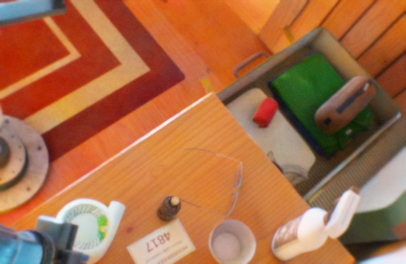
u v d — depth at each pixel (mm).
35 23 2199
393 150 1631
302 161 1638
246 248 1103
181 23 2402
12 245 637
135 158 1143
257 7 2561
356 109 1608
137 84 2205
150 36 2324
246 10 2535
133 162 1138
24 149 1853
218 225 1085
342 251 1180
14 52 2119
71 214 944
